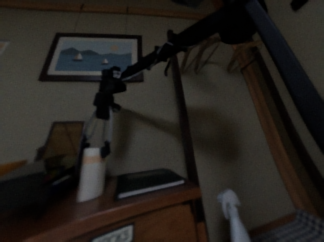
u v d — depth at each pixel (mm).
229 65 1168
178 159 784
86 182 413
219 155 842
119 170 688
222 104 1047
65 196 459
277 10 993
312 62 770
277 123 961
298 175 812
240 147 897
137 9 1351
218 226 656
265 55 1103
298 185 804
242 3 346
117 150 738
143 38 1209
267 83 979
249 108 1078
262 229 664
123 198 372
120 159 717
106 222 312
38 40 967
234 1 343
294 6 857
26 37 955
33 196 357
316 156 736
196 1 382
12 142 645
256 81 1168
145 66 597
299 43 844
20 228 326
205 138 885
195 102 1010
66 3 1225
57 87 834
